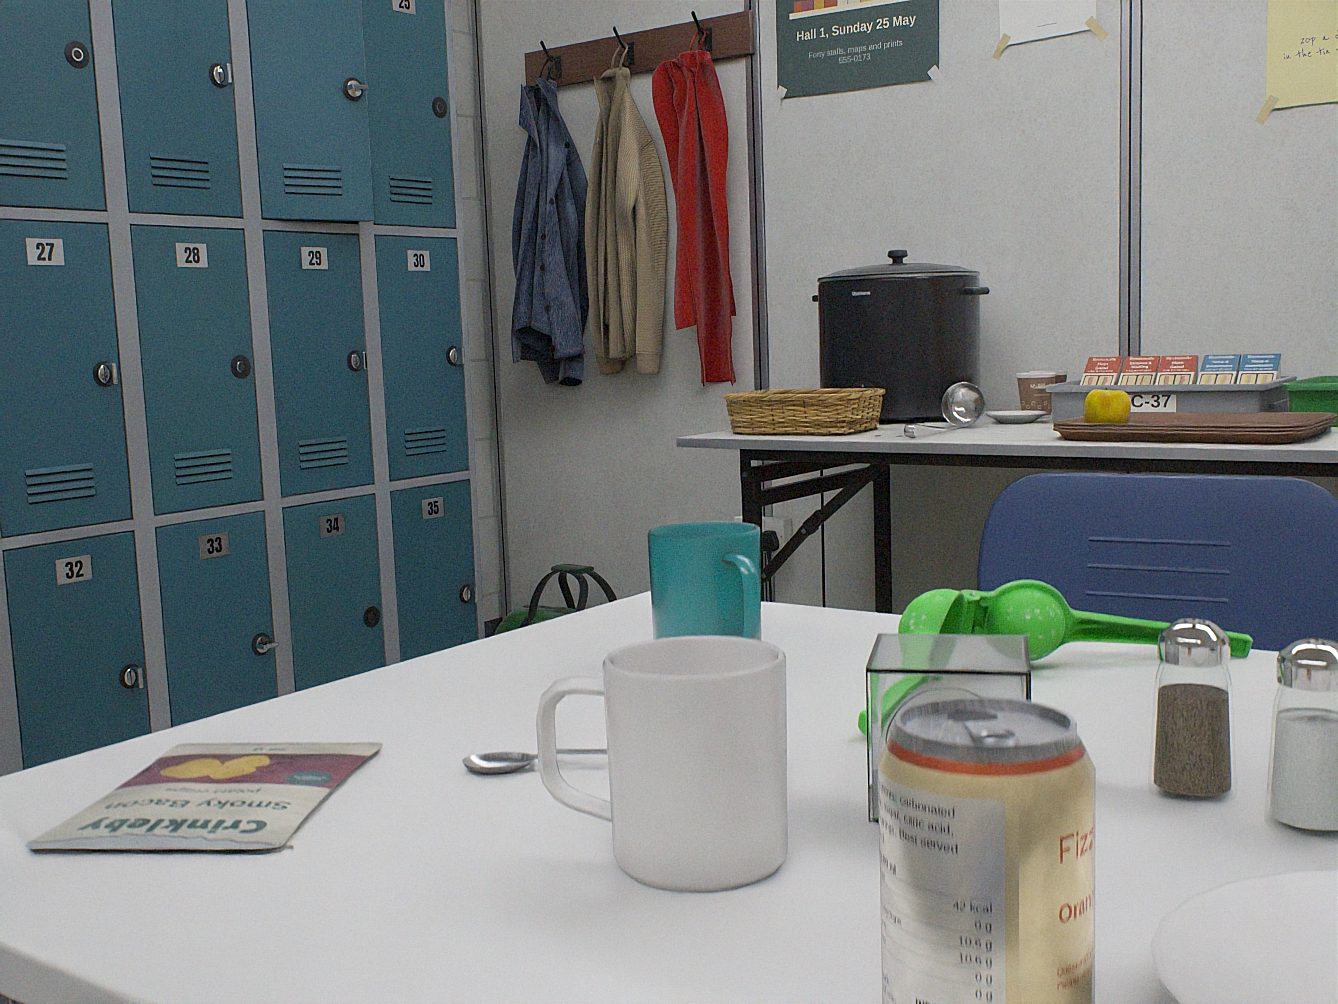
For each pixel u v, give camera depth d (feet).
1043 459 7.663
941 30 10.307
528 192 12.131
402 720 2.936
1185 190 9.447
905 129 10.567
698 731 1.941
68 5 8.173
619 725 2.001
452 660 3.463
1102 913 1.867
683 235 11.321
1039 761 1.360
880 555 10.599
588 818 2.303
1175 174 9.472
